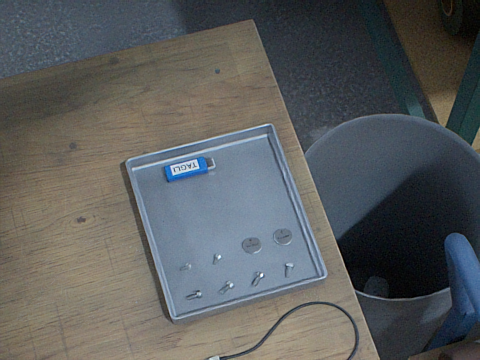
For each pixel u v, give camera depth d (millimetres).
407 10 1780
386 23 2061
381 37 1777
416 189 1485
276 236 859
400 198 1534
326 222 875
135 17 2036
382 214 1605
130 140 897
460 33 1767
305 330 835
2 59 1982
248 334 831
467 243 847
